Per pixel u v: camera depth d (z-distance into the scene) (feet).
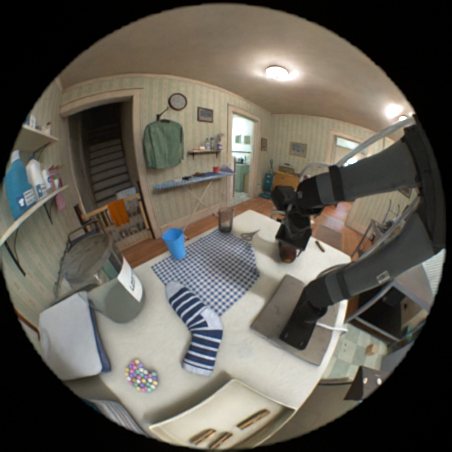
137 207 6.578
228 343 0.713
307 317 0.683
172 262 1.397
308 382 0.318
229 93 4.983
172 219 6.496
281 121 8.020
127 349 0.533
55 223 1.432
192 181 4.957
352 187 0.386
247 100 5.952
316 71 1.462
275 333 0.728
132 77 1.847
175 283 1.106
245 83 3.855
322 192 0.567
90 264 0.488
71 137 2.274
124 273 0.733
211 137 5.611
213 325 0.788
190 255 1.505
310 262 1.370
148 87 2.592
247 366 0.547
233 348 0.678
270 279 1.217
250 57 1.784
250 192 11.081
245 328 0.815
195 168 6.180
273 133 9.099
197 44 1.107
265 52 1.364
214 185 7.598
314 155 7.575
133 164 5.071
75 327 0.390
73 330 0.354
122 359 0.440
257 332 0.758
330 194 0.521
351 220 7.038
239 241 1.738
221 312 0.938
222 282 1.202
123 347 0.534
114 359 0.408
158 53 1.146
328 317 0.732
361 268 0.358
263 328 0.777
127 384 0.264
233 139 12.294
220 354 0.637
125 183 7.660
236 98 5.482
